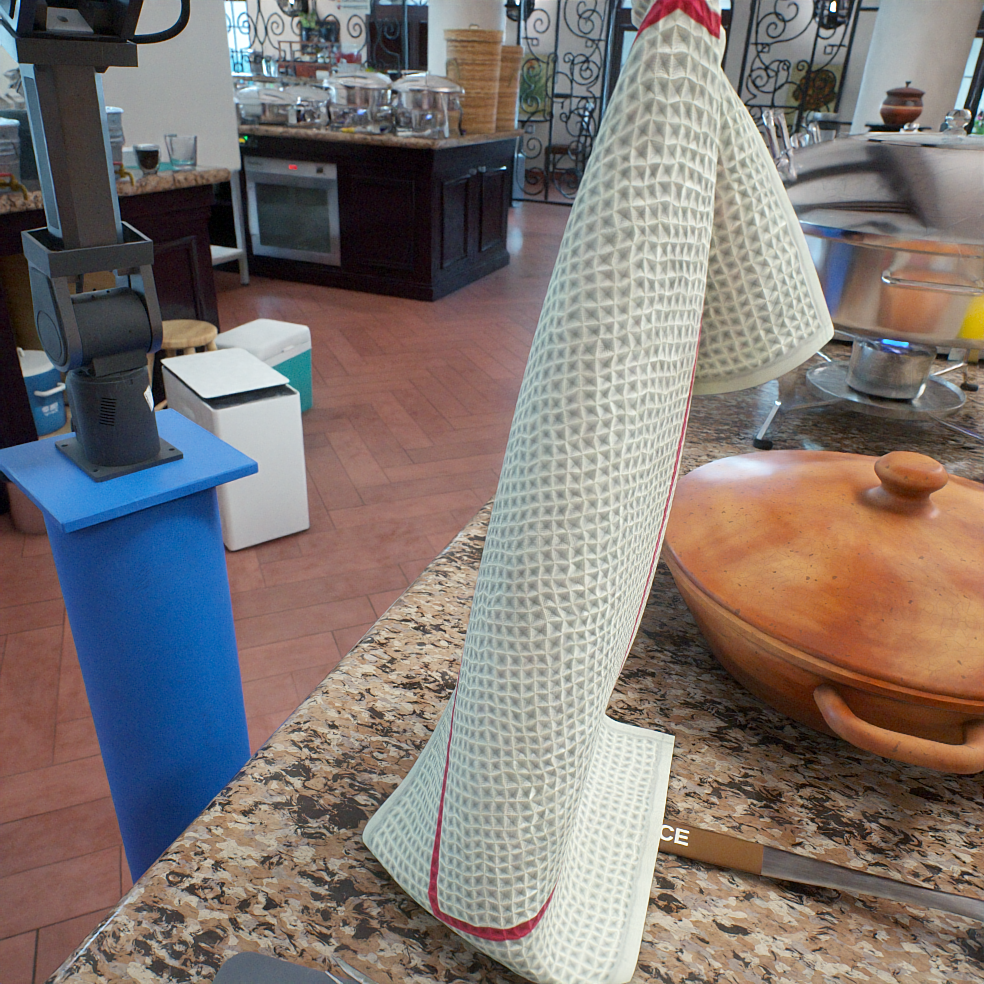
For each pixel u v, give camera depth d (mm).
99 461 725
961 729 445
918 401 961
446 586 645
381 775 472
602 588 331
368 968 371
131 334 692
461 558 683
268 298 4942
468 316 4749
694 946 386
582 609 328
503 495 339
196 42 4370
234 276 5406
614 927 390
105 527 704
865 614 460
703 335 364
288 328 3241
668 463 356
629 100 285
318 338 4265
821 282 837
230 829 435
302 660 1969
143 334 700
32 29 566
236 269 5465
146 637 763
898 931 397
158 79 4196
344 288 5198
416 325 4546
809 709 490
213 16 4438
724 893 412
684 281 314
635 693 542
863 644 446
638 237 294
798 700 489
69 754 1681
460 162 4964
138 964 369
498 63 5021
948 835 449
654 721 519
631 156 288
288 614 2130
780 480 580
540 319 326
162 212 2867
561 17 9950
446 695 534
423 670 555
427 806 398
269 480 2356
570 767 346
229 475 740
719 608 489
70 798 1582
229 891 403
